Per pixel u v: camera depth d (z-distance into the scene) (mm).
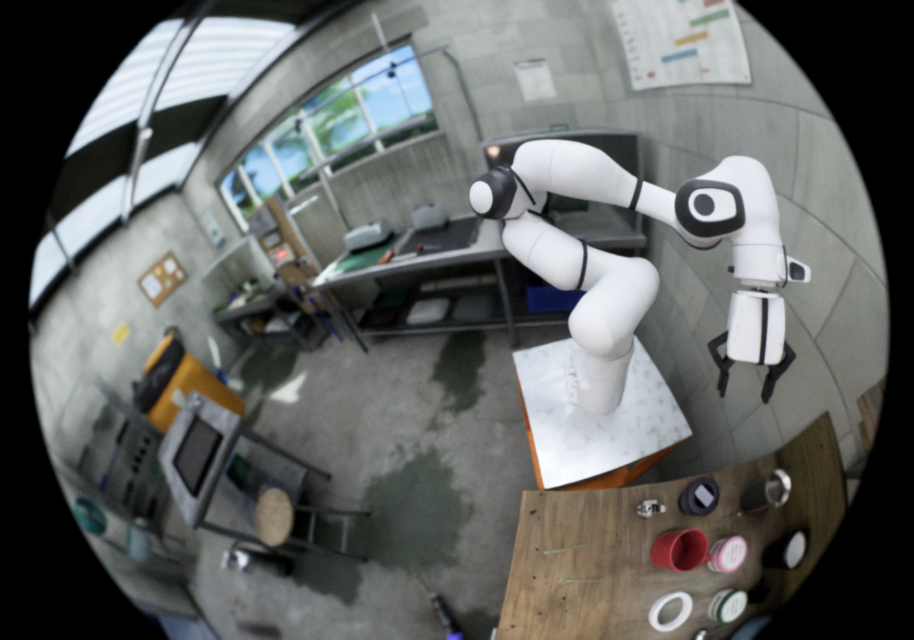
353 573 933
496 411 1561
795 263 120
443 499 1225
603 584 258
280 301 3192
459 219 1845
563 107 1183
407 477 1372
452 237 1606
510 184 433
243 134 1461
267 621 559
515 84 1136
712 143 382
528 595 288
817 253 135
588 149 321
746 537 161
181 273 2240
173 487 635
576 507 398
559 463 540
